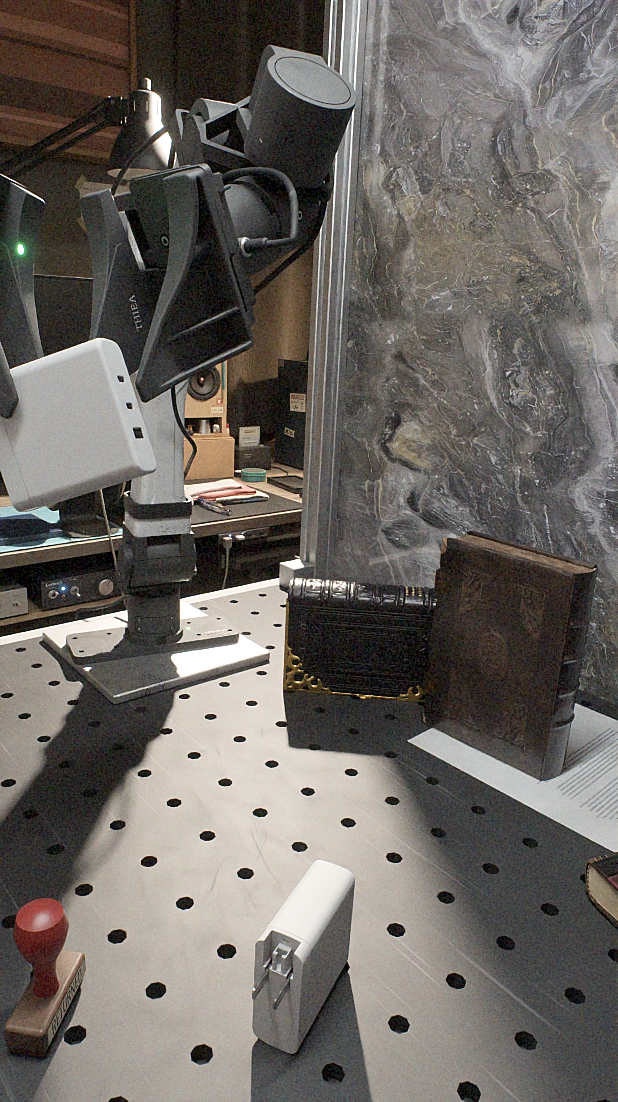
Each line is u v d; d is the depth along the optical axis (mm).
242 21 1932
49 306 1619
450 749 729
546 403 844
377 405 1050
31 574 1409
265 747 718
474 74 848
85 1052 410
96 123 1774
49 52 1663
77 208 1854
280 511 1680
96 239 449
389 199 975
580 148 766
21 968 461
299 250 534
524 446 875
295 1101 389
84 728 735
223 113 485
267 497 1764
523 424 871
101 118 1777
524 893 545
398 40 923
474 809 646
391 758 710
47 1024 404
